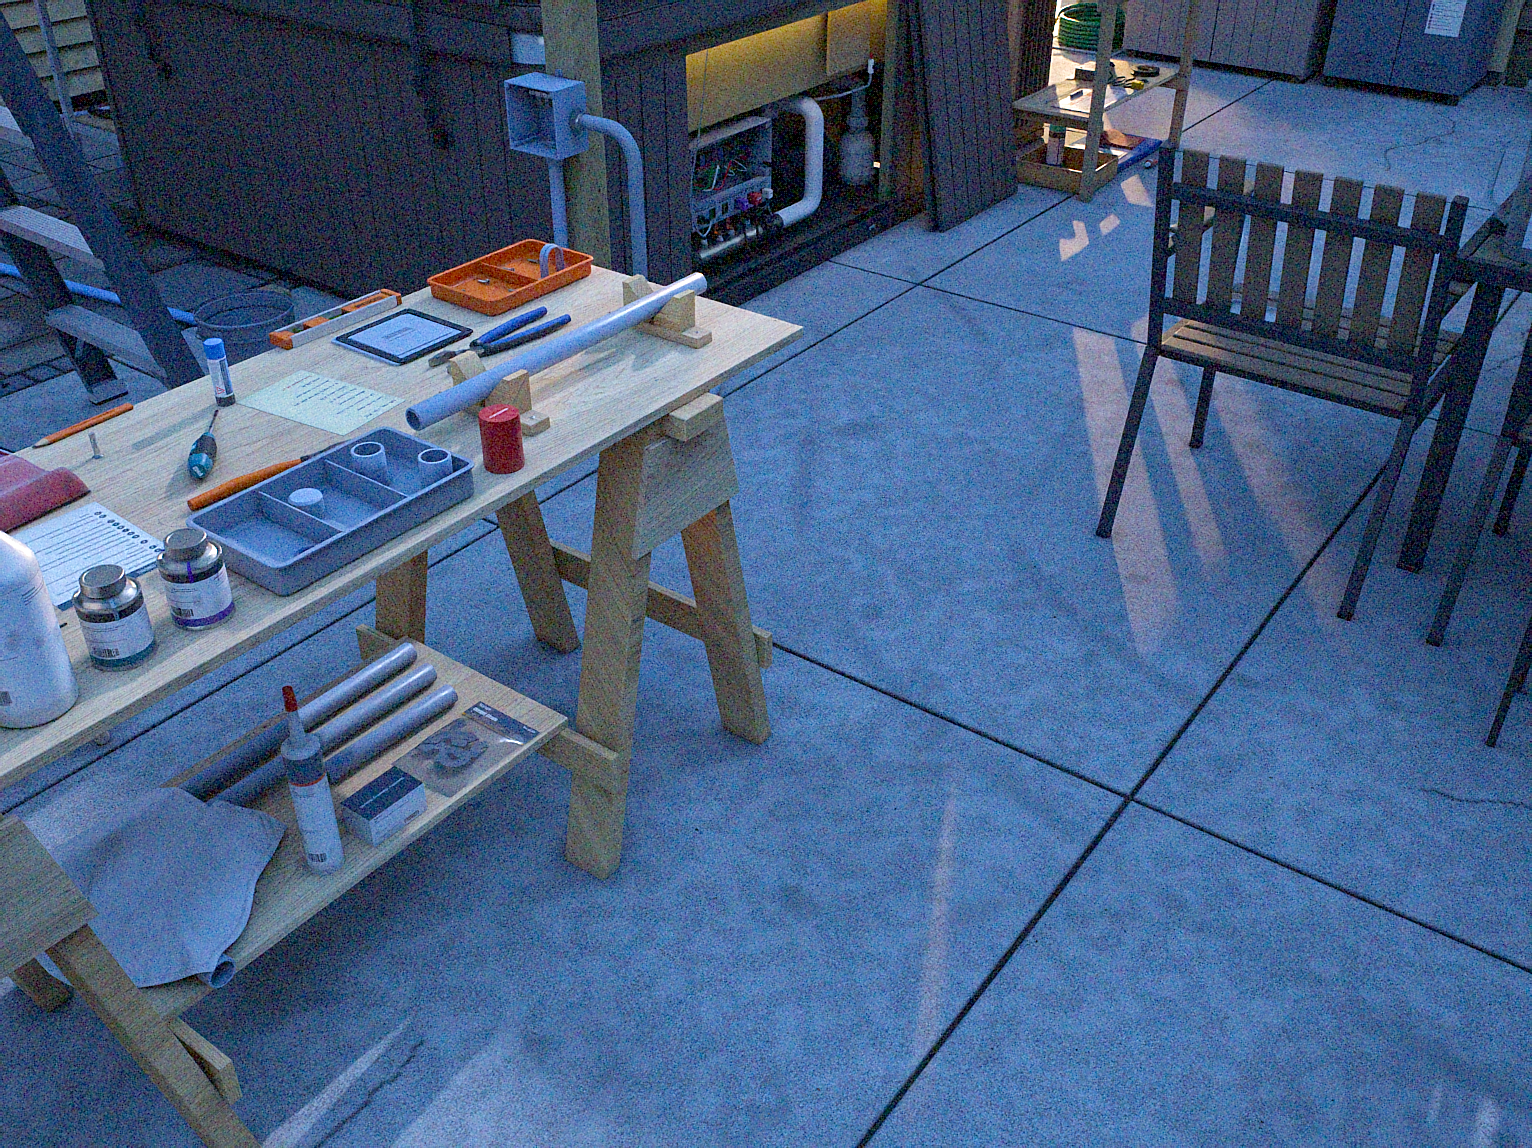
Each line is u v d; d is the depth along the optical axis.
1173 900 2.318
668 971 2.191
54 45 4.978
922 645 2.906
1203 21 6.751
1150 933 2.259
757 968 2.196
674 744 2.642
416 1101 1.994
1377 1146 1.940
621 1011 2.126
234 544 1.623
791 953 2.222
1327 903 2.314
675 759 2.607
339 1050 2.066
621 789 2.299
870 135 5.143
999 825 2.464
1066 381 3.950
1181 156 5.692
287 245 4.454
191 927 1.860
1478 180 5.451
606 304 2.332
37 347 4.114
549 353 2.030
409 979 2.176
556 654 2.876
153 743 2.639
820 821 2.471
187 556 1.521
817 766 2.592
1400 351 2.802
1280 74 6.792
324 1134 1.949
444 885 2.341
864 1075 2.033
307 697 2.319
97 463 1.875
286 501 1.777
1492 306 2.801
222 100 4.323
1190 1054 2.065
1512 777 2.574
